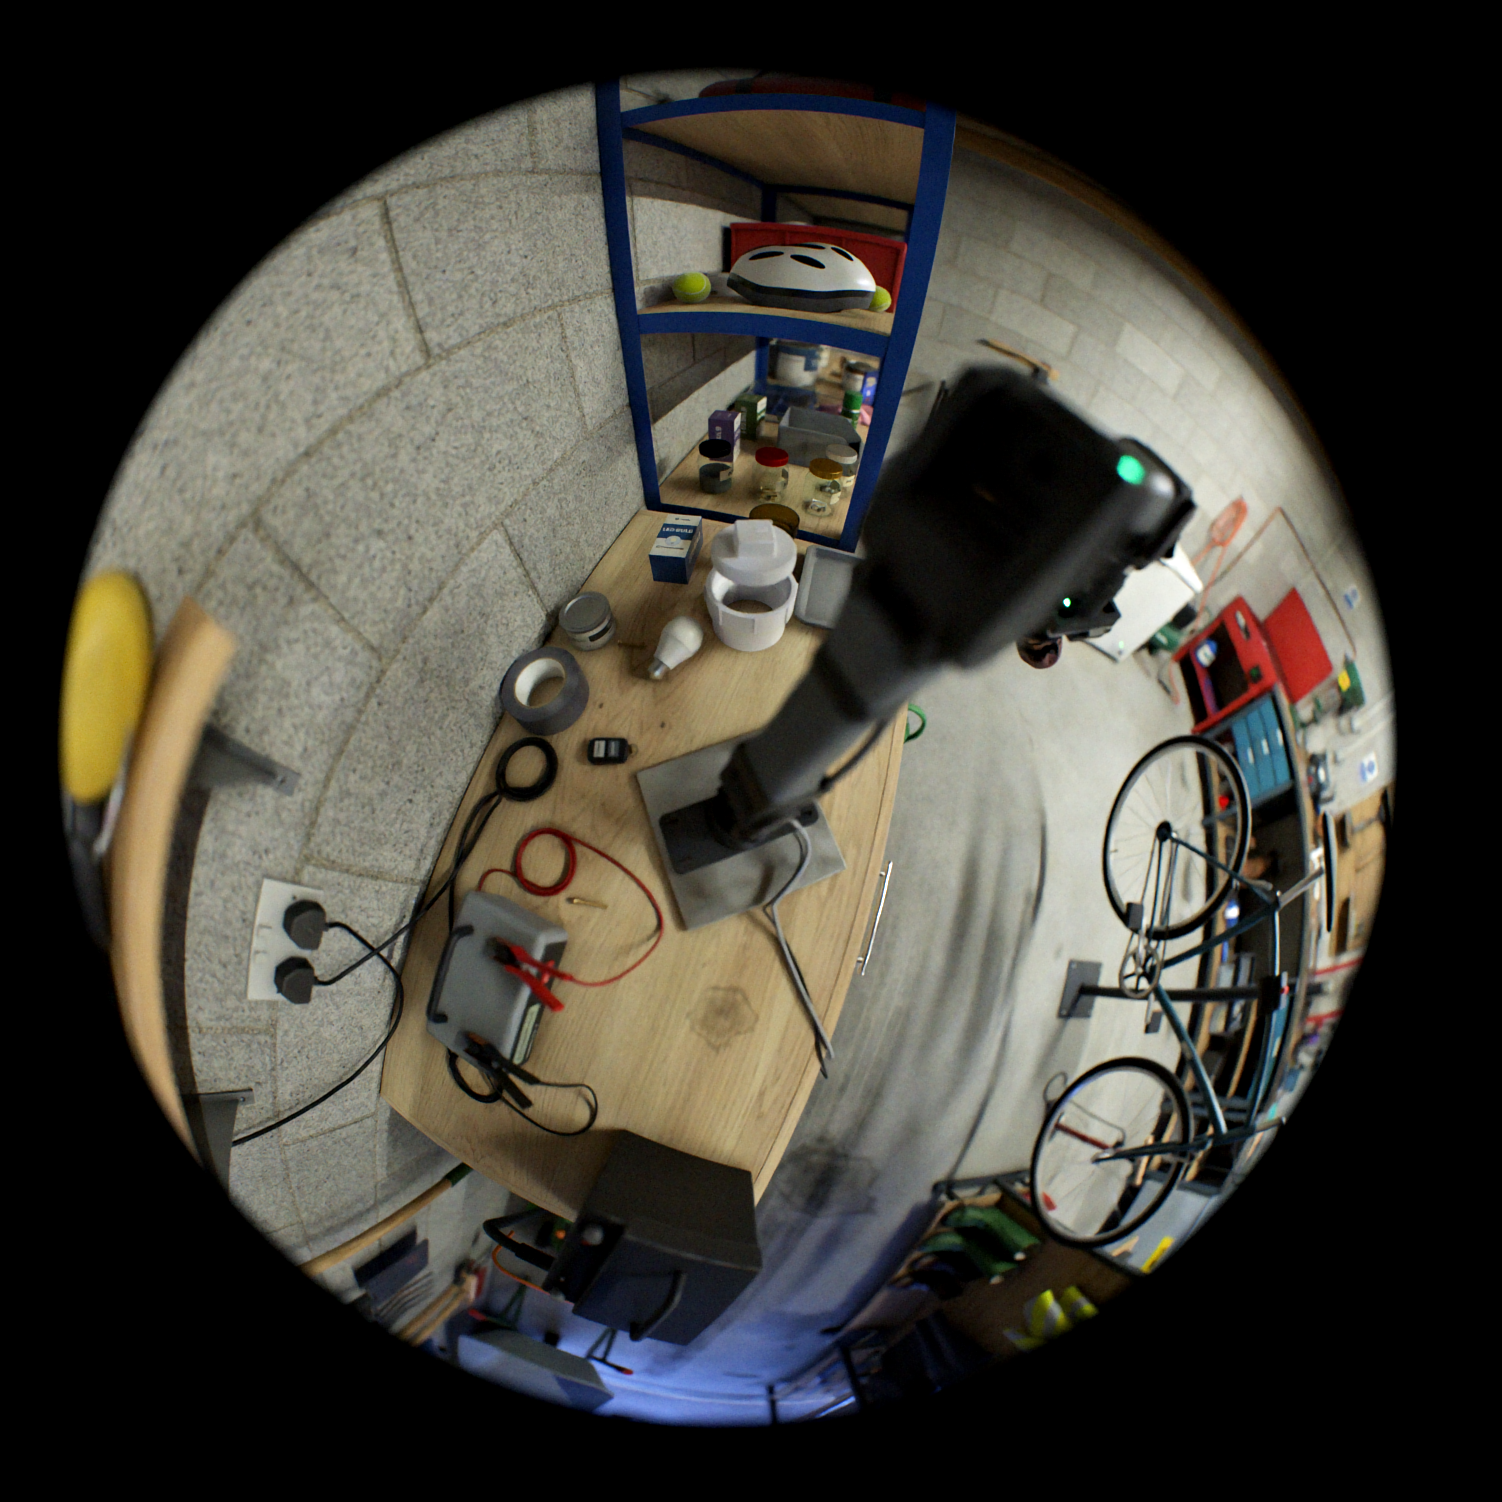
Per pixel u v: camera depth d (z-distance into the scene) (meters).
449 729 0.438
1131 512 0.078
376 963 0.342
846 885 0.457
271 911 0.184
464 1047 0.297
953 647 0.147
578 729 0.535
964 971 1.162
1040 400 0.090
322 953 0.253
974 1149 0.841
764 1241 0.725
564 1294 0.104
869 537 0.167
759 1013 0.400
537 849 0.471
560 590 0.585
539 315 0.260
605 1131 0.331
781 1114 0.346
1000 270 0.581
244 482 0.088
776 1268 0.643
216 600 0.104
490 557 0.410
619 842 0.477
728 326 0.368
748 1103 0.353
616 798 0.498
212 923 0.112
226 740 0.139
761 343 0.897
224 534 0.091
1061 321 0.644
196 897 0.099
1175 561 0.970
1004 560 0.122
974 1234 0.515
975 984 1.138
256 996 0.141
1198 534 1.010
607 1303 0.102
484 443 0.314
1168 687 1.685
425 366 0.188
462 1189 0.466
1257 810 0.884
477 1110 0.322
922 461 0.128
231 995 0.112
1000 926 1.217
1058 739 1.517
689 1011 0.400
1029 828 1.360
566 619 0.550
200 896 0.104
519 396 0.319
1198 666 1.531
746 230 0.378
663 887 0.457
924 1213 0.723
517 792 0.491
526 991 0.334
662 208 0.237
